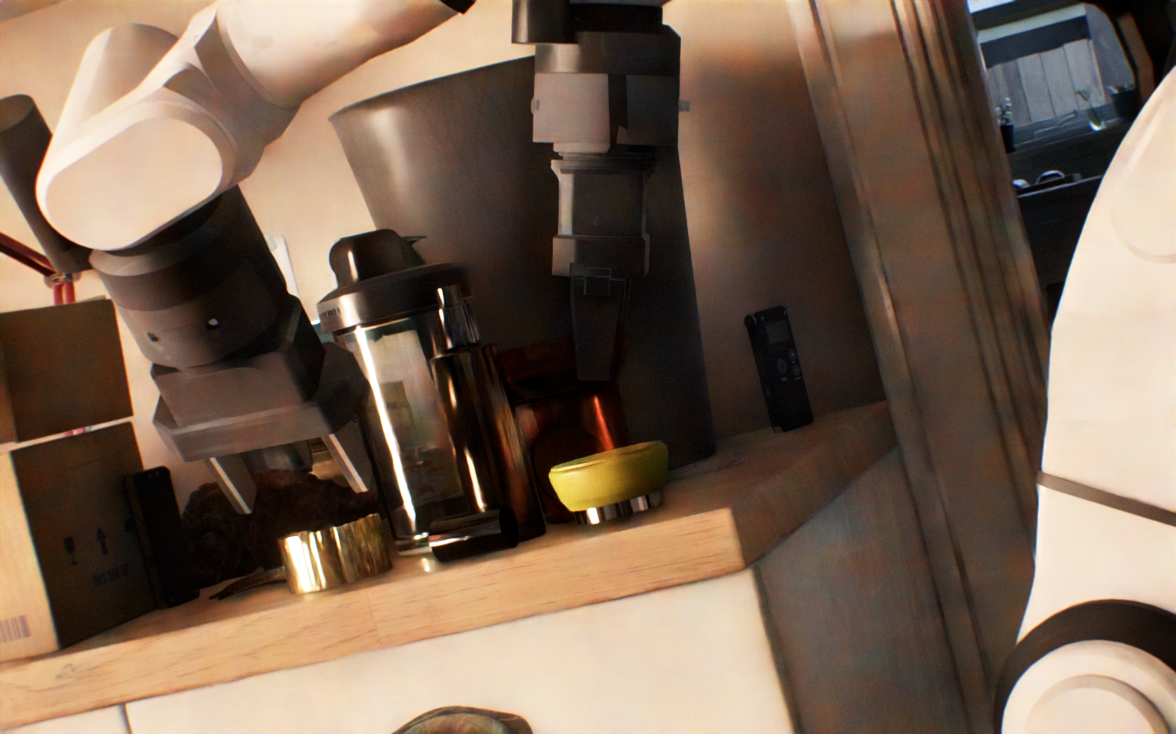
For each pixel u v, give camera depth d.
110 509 1.545
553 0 1.385
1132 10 1.239
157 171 1.164
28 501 1.447
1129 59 1.242
